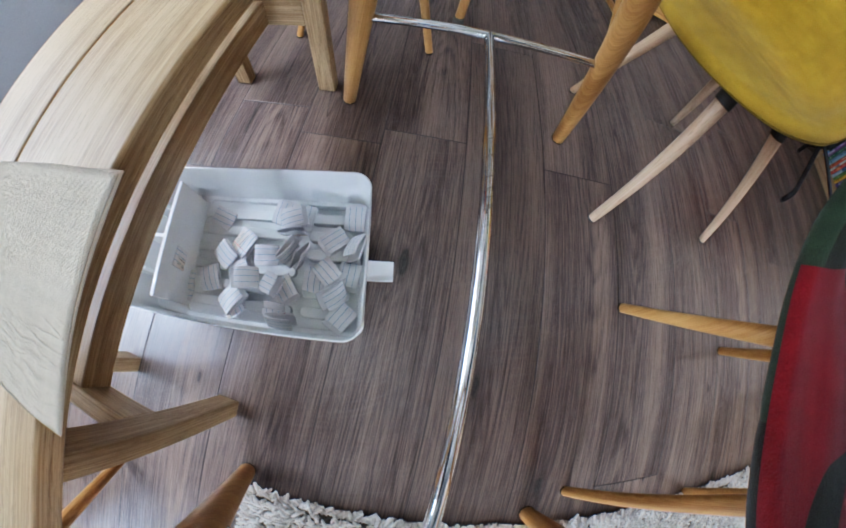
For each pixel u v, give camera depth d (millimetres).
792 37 256
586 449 438
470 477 437
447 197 663
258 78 817
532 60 846
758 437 114
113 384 489
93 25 269
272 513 390
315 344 546
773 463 84
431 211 651
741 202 648
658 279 572
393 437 475
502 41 445
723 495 149
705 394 441
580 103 530
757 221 618
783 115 212
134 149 198
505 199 660
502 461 446
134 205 372
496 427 475
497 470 439
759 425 121
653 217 636
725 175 689
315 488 432
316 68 718
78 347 155
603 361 511
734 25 319
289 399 503
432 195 666
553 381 504
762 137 773
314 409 496
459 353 536
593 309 556
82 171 177
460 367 263
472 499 417
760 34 314
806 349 112
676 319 399
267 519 385
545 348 531
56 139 195
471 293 291
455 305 573
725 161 712
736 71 257
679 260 587
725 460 346
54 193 170
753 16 320
